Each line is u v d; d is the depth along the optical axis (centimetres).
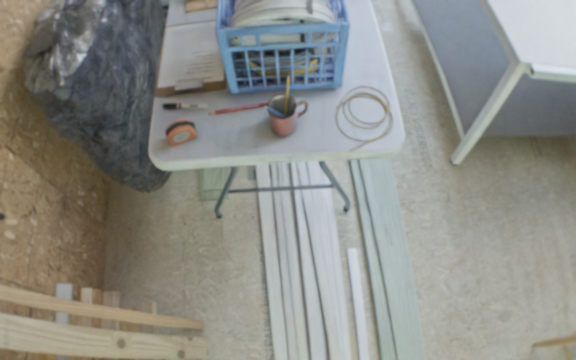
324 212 180.4
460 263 170.2
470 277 167.7
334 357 157.7
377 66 119.6
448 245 173.4
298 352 161.1
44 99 99.8
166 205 189.1
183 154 113.2
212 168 189.6
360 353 159.2
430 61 208.6
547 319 156.8
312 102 116.2
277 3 87.1
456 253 171.9
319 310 166.3
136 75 128.7
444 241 174.2
